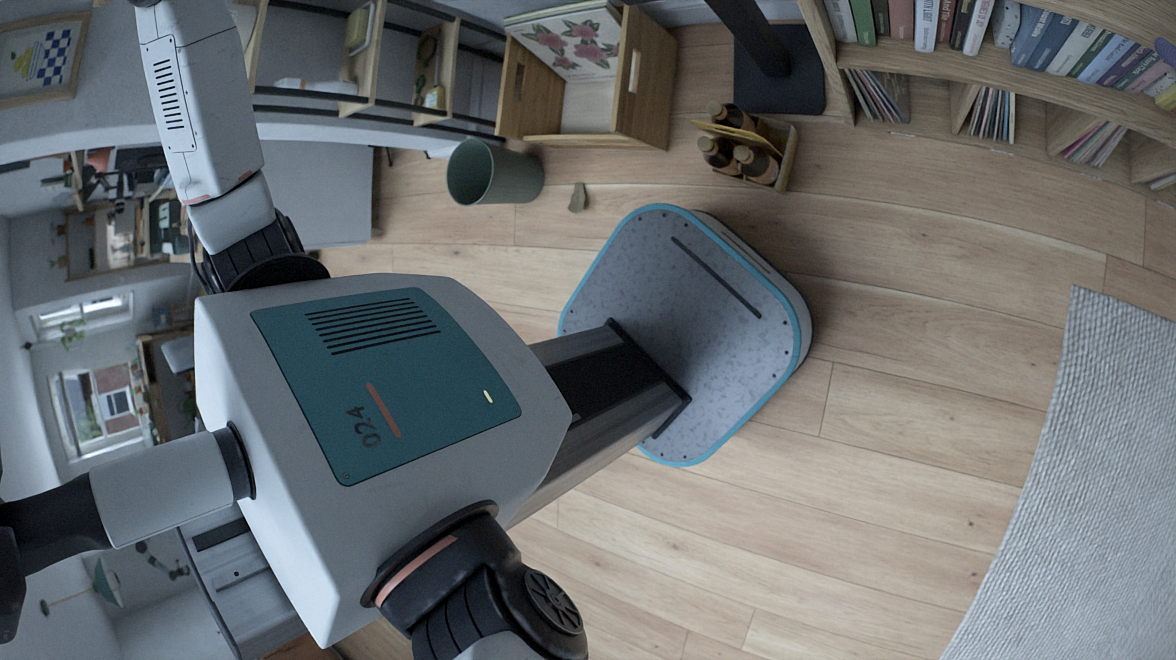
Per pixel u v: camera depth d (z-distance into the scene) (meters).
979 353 0.870
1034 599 0.828
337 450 0.311
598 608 1.727
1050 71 0.329
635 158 1.252
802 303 0.981
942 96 0.669
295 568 0.310
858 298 1.018
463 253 1.701
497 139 1.452
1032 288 0.760
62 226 2.481
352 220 1.808
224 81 0.302
